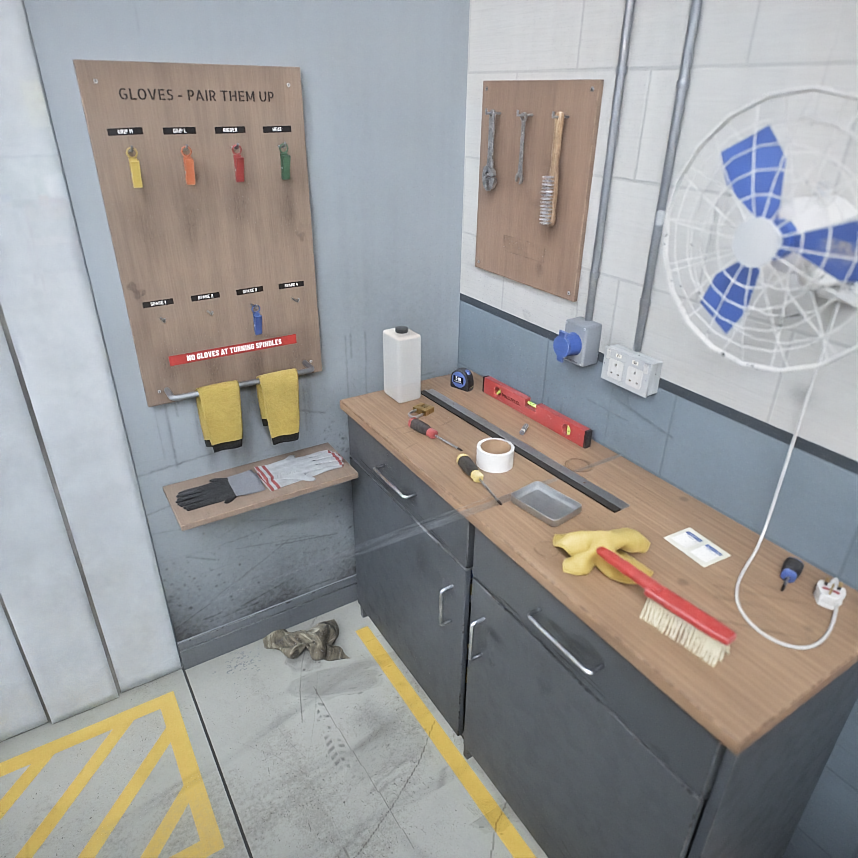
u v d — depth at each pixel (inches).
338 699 81.86
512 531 55.18
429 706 81.11
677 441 60.59
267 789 71.19
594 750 50.80
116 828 67.22
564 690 52.37
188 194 62.19
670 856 45.92
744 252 37.38
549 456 66.71
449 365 89.54
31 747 75.33
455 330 87.61
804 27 43.11
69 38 53.34
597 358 66.70
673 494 60.65
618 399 65.72
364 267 76.39
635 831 48.77
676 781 43.44
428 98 72.17
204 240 64.69
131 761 73.93
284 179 65.10
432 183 76.73
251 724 78.46
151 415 69.83
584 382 69.36
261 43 61.05
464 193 79.36
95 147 56.65
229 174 63.45
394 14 66.52
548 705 55.03
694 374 57.19
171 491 72.68
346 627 92.88
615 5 54.96
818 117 43.71
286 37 61.99
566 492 60.71
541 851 65.75
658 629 45.27
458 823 68.16
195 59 58.71
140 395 68.33
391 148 72.21
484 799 70.49
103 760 73.96
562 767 55.53
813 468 49.96
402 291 80.57
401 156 73.24
